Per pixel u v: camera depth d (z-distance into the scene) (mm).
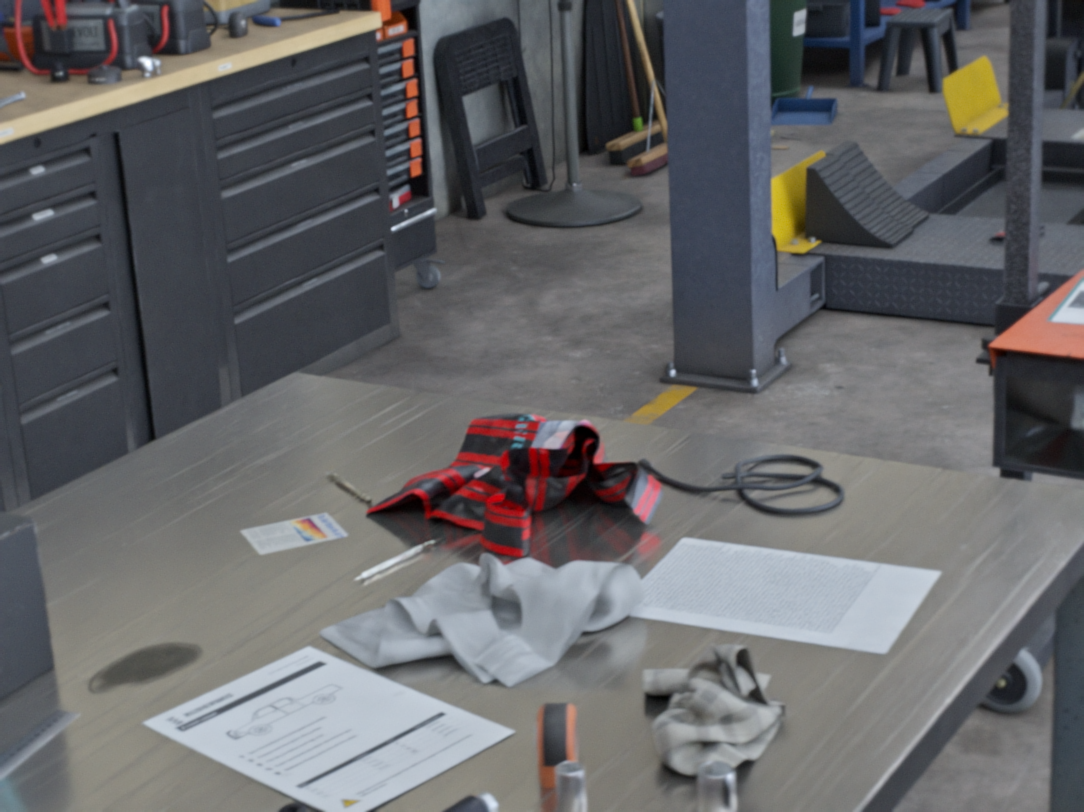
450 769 1899
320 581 2311
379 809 1838
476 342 5951
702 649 2103
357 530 2444
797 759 1884
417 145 6316
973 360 5575
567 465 2537
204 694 2066
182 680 2097
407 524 2454
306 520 2480
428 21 7113
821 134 8302
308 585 2302
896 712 1957
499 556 2351
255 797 1869
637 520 2429
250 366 5431
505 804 1835
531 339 5951
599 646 2122
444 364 5775
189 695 2065
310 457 2683
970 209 6921
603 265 6648
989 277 5783
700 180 5348
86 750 1969
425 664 2103
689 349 5521
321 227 5642
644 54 7916
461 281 6557
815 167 6050
